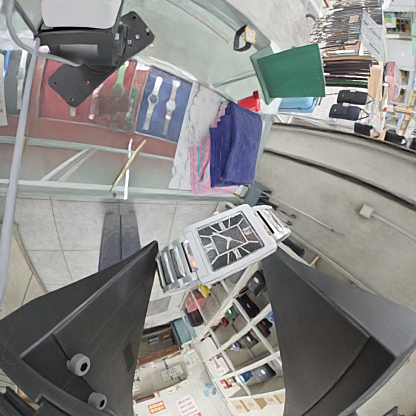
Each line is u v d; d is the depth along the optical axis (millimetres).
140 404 1311
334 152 933
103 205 1161
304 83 254
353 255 846
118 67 190
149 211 1423
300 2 1008
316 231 1141
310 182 1221
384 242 660
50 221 955
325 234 1069
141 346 2487
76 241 1149
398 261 545
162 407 1364
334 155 934
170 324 3102
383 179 634
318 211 1142
